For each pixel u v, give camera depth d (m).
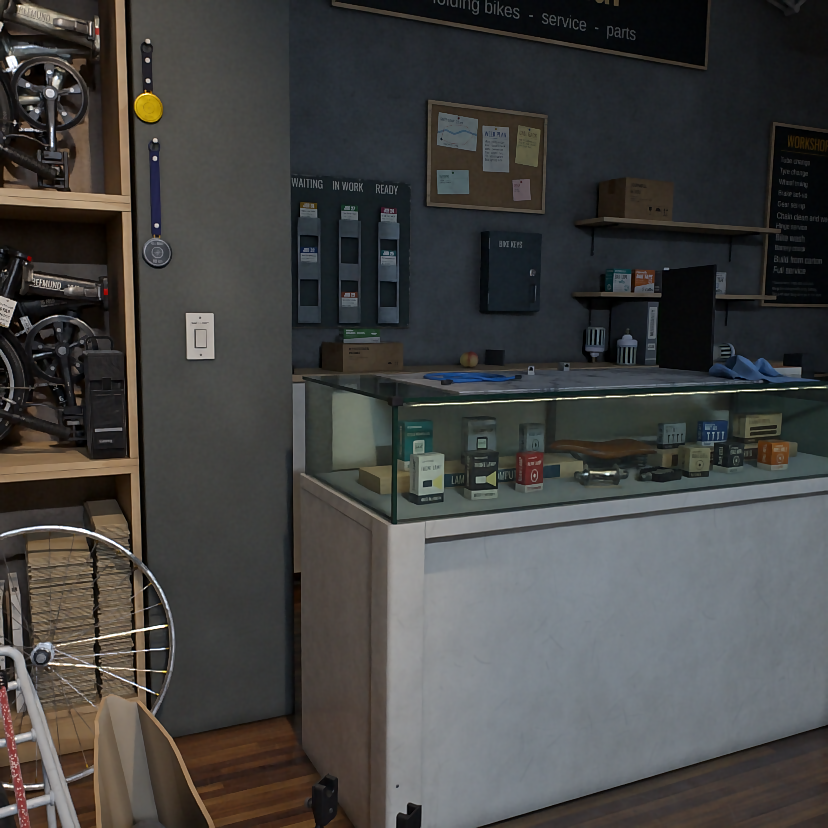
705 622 2.149
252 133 2.190
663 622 2.086
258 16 2.160
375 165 3.799
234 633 2.334
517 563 1.875
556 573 1.925
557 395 1.783
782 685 2.305
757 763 2.205
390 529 1.653
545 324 4.296
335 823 1.929
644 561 2.035
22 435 2.425
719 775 2.146
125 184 2.101
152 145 2.088
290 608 2.397
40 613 2.160
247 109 2.177
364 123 3.753
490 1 3.928
